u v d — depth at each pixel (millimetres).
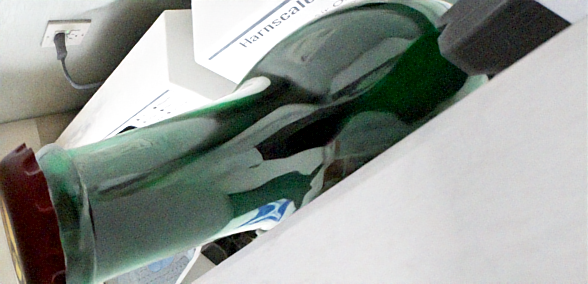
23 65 618
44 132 998
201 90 374
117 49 683
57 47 541
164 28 334
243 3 245
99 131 547
